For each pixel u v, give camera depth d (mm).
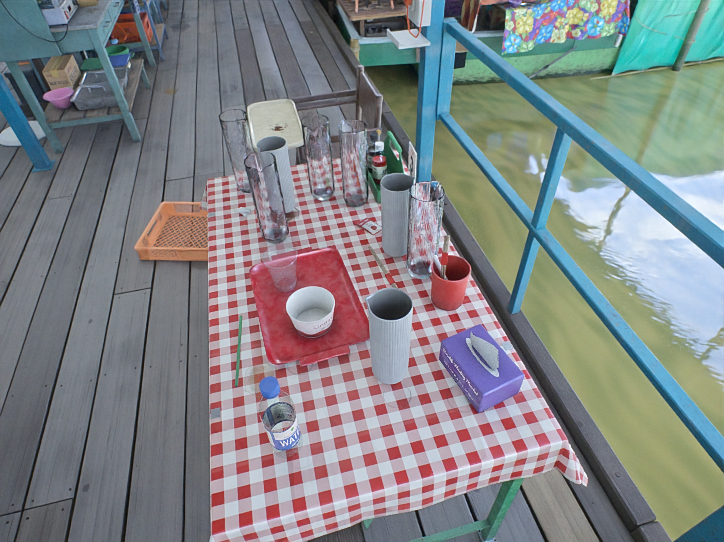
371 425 986
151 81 4253
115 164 3225
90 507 1598
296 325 1126
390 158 1623
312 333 1134
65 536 1539
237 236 1451
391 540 1495
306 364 1074
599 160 1327
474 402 991
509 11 4405
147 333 2165
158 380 1956
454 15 5168
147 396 1903
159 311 2233
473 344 1023
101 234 2672
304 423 994
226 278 1318
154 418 1831
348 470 920
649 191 1171
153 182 3044
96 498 1619
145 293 2322
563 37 4595
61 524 1563
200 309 2235
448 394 1033
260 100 3885
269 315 1209
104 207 2862
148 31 4492
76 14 3040
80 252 2564
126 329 2161
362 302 1236
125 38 4207
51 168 3199
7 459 1731
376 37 4752
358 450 948
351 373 1080
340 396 1038
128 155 3308
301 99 2109
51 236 2675
